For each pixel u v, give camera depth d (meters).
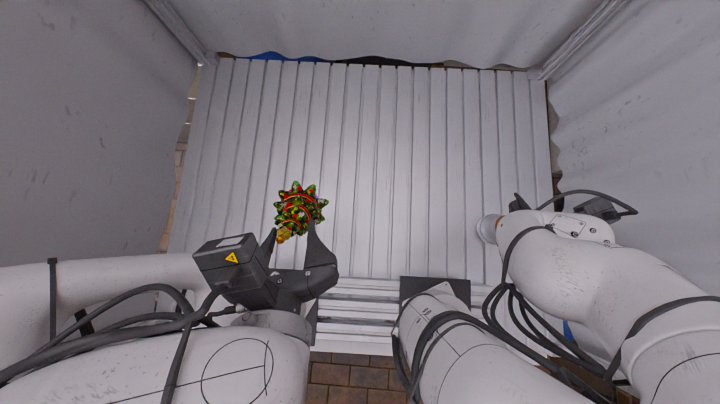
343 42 0.709
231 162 0.715
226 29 0.678
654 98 0.483
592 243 0.236
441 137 0.726
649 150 0.482
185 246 0.682
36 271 0.226
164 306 0.648
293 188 0.388
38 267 0.231
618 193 0.543
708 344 0.140
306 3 0.602
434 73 0.761
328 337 0.596
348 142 0.724
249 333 0.161
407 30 0.667
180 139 1.600
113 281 0.257
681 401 0.135
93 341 0.144
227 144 0.724
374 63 1.093
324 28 0.660
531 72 0.735
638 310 0.175
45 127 0.422
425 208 0.690
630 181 0.521
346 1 0.594
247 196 0.703
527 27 0.641
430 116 0.737
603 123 0.583
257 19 0.669
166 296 0.652
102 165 0.511
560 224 0.301
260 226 0.684
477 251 0.669
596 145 0.592
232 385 0.135
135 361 0.137
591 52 0.616
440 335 0.213
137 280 0.272
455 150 0.719
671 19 0.458
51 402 0.119
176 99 0.695
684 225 0.416
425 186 0.700
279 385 0.142
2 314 0.204
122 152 0.555
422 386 0.202
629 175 0.519
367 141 0.724
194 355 0.143
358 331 0.599
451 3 0.584
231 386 0.134
